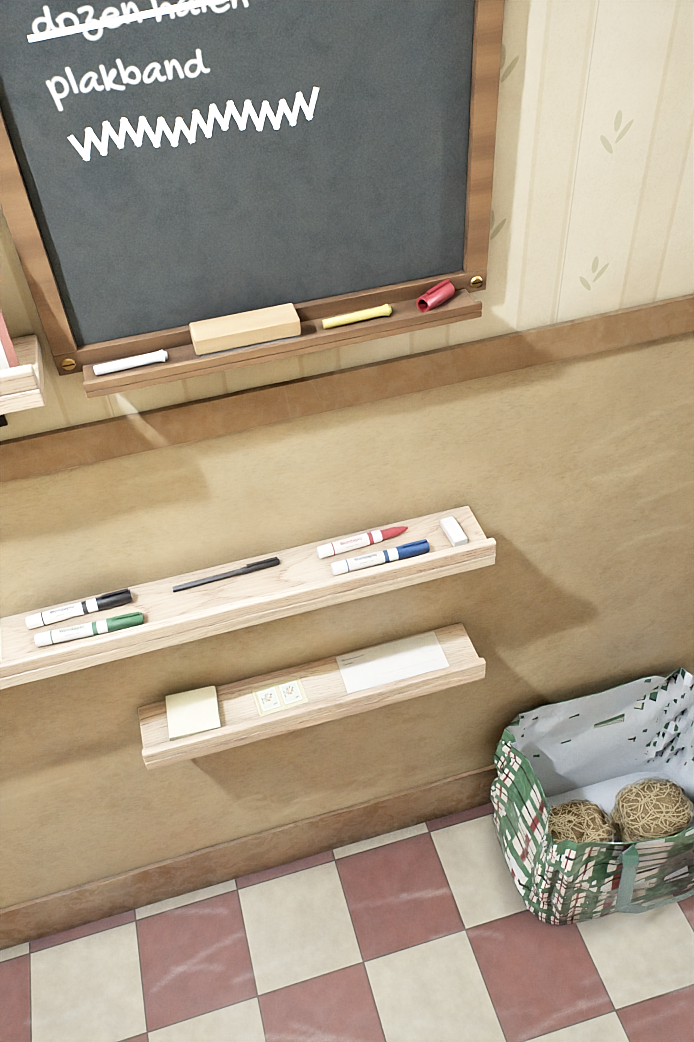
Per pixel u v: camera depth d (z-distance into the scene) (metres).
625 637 1.600
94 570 1.148
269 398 1.031
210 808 1.610
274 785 1.617
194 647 1.302
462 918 1.717
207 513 1.134
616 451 1.263
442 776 1.763
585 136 0.927
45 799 1.454
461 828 1.843
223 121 0.812
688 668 1.735
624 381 1.176
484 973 1.647
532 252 1.004
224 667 1.352
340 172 0.874
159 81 0.777
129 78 0.769
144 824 1.586
